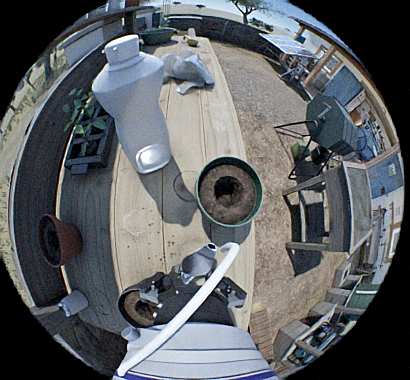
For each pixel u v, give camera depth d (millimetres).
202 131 345
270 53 2475
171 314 77
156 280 158
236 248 57
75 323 185
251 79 1765
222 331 51
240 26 1652
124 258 253
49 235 159
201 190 221
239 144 351
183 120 347
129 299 162
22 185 120
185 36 480
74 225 246
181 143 330
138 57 78
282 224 1236
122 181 291
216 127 354
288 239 1209
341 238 520
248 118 1482
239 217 218
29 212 145
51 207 255
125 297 162
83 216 257
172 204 295
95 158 253
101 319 186
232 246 59
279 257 1153
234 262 282
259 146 1401
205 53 481
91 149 247
